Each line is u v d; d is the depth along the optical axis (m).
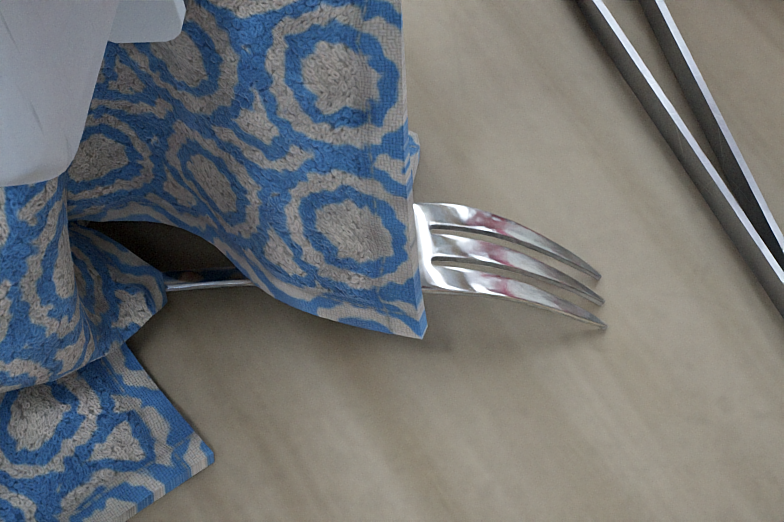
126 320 0.422
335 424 0.431
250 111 0.375
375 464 0.425
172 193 0.424
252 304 0.449
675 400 0.442
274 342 0.443
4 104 0.249
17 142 0.255
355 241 0.387
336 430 0.430
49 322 0.378
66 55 0.265
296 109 0.371
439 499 0.421
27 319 0.372
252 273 0.414
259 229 0.399
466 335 0.448
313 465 0.424
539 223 0.470
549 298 0.440
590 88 0.499
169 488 0.416
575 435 0.434
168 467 0.416
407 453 0.427
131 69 0.390
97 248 0.434
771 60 0.511
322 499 0.419
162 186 0.423
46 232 0.369
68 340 0.386
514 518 0.419
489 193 0.475
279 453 0.425
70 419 0.421
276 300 0.450
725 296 0.461
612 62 0.506
